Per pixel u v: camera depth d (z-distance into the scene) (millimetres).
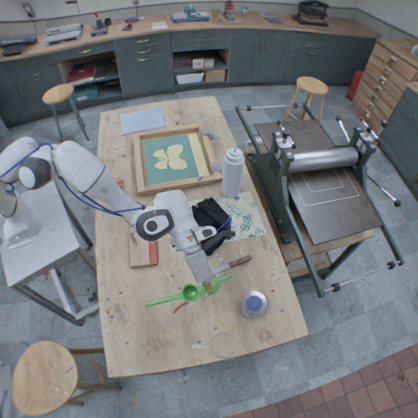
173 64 3014
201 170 1339
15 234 1031
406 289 1825
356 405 1378
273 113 3006
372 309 1750
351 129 2940
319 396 1421
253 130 2812
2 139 2273
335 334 1662
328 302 1801
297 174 1332
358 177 1340
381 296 1805
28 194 1241
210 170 1340
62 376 978
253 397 1439
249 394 1451
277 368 1547
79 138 2720
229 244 1123
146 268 1054
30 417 1312
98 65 2967
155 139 1462
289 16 2931
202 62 2894
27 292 1067
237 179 1154
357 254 2019
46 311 1697
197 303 982
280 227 1319
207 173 1329
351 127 2964
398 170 2557
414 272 1908
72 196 2283
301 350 1611
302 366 1546
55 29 2310
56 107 2832
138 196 1249
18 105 2629
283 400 1420
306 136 1504
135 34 2381
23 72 2351
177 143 1445
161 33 2461
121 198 862
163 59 2735
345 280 1895
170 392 1452
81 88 2911
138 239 1103
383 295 1808
